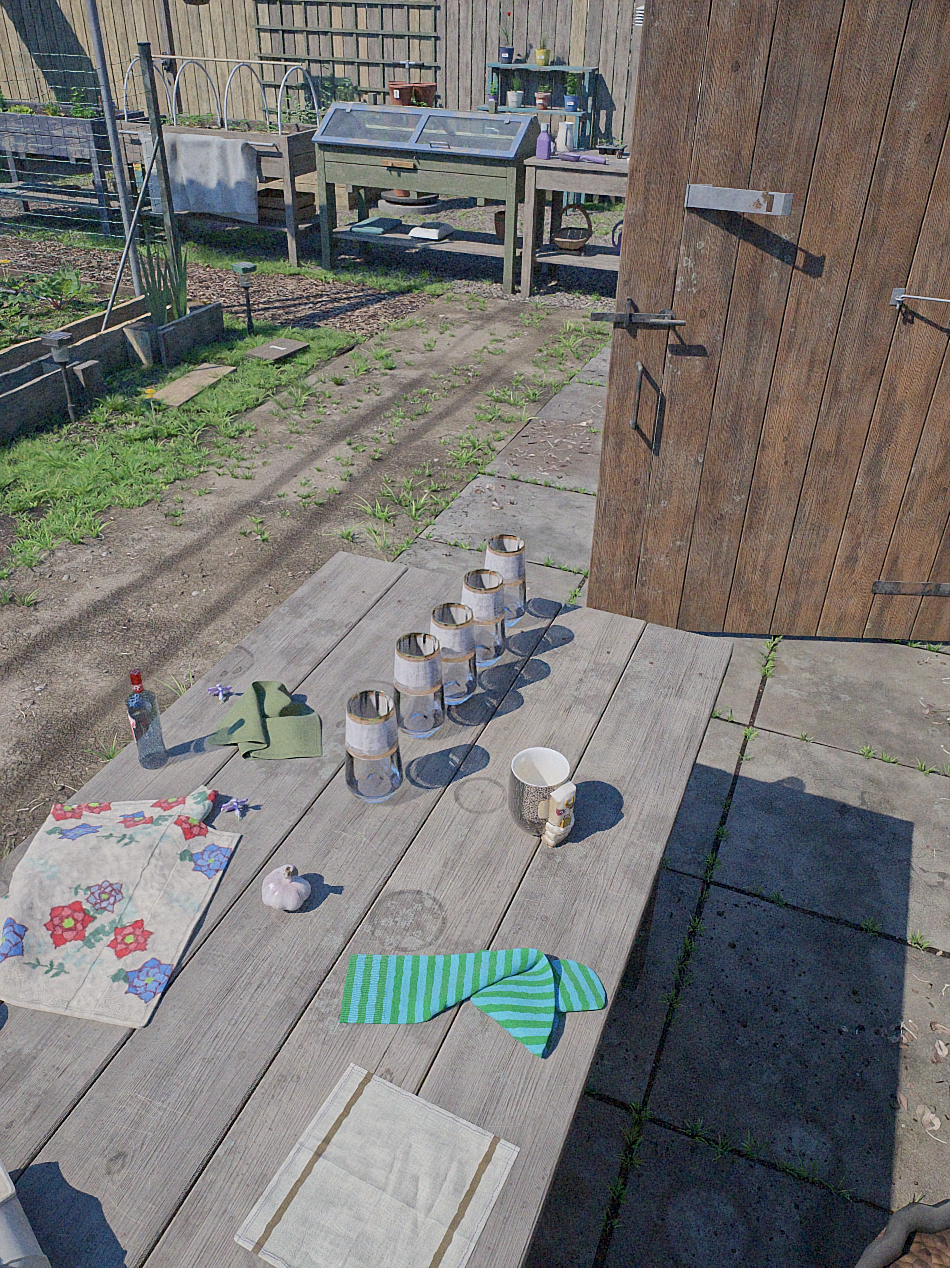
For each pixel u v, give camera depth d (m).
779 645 3.023
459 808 1.313
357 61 8.769
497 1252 0.860
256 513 3.698
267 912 1.164
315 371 4.990
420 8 8.370
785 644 3.029
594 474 4.022
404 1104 0.969
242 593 3.235
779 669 2.918
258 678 1.544
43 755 2.556
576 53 8.087
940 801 2.462
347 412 4.530
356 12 8.586
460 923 1.155
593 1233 1.606
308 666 1.572
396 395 4.750
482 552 3.469
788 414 2.632
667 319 2.474
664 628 1.682
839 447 2.678
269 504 3.765
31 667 2.870
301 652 1.604
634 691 1.533
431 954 1.118
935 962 2.061
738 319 2.498
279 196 7.013
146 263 6.734
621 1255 1.580
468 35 8.334
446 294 6.212
